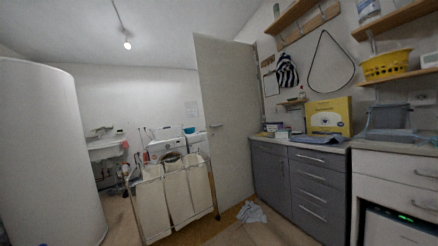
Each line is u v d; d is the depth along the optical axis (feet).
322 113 2.566
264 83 4.488
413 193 1.223
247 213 3.641
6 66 2.029
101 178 6.039
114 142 6.299
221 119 3.914
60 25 3.539
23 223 2.072
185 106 8.439
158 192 2.927
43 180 2.335
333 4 2.361
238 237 3.013
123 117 6.654
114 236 3.450
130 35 4.581
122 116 6.631
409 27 1.609
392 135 1.435
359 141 1.689
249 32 4.765
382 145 1.420
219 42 3.892
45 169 2.380
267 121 4.682
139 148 7.029
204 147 6.660
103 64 6.207
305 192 2.452
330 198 2.135
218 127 3.860
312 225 2.511
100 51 5.172
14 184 2.043
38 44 4.041
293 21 3.181
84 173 3.111
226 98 4.009
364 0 1.687
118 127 6.534
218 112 3.862
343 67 2.456
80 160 3.061
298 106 3.481
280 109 4.069
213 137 3.774
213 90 3.781
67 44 4.378
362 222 2.158
